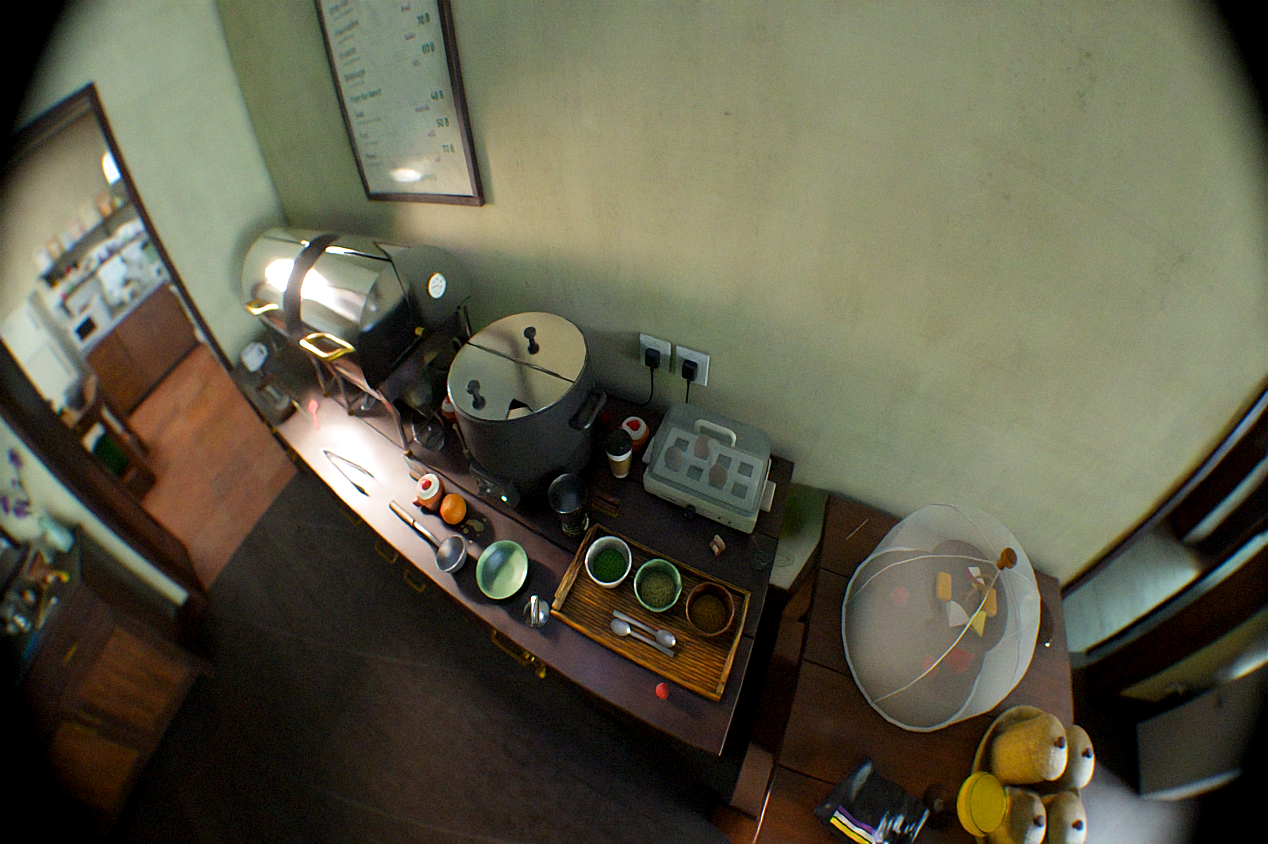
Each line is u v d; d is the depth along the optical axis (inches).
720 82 21.63
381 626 56.10
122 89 21.86
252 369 50.31
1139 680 29.13
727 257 29.33
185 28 27.16
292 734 42.24
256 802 33.78
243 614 53.31
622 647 27.51
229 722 40.31
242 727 40.51
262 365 51.37
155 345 96.33
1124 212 12.64
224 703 42.06
